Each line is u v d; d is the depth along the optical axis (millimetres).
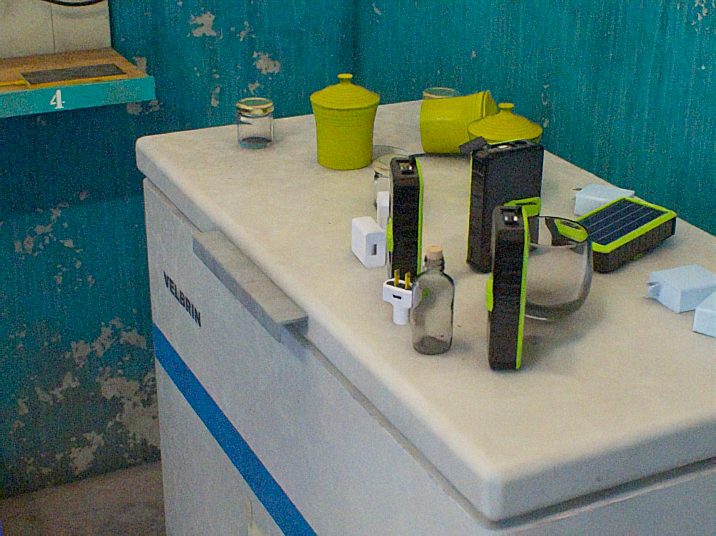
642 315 1235
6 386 2307
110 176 2246
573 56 1748
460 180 1595
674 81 1564
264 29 2274
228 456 1614
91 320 2335
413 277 1233
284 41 2301
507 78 1912
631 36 1625
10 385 2310
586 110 1742
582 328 1207
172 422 1845
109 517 2338
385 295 1206
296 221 1458
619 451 1027
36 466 2397
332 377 1244
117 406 2429
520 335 1107
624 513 1058
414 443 1088
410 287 1199
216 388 1612
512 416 1052
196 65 2241
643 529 1077
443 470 1045
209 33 2229
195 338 1659
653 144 1623
